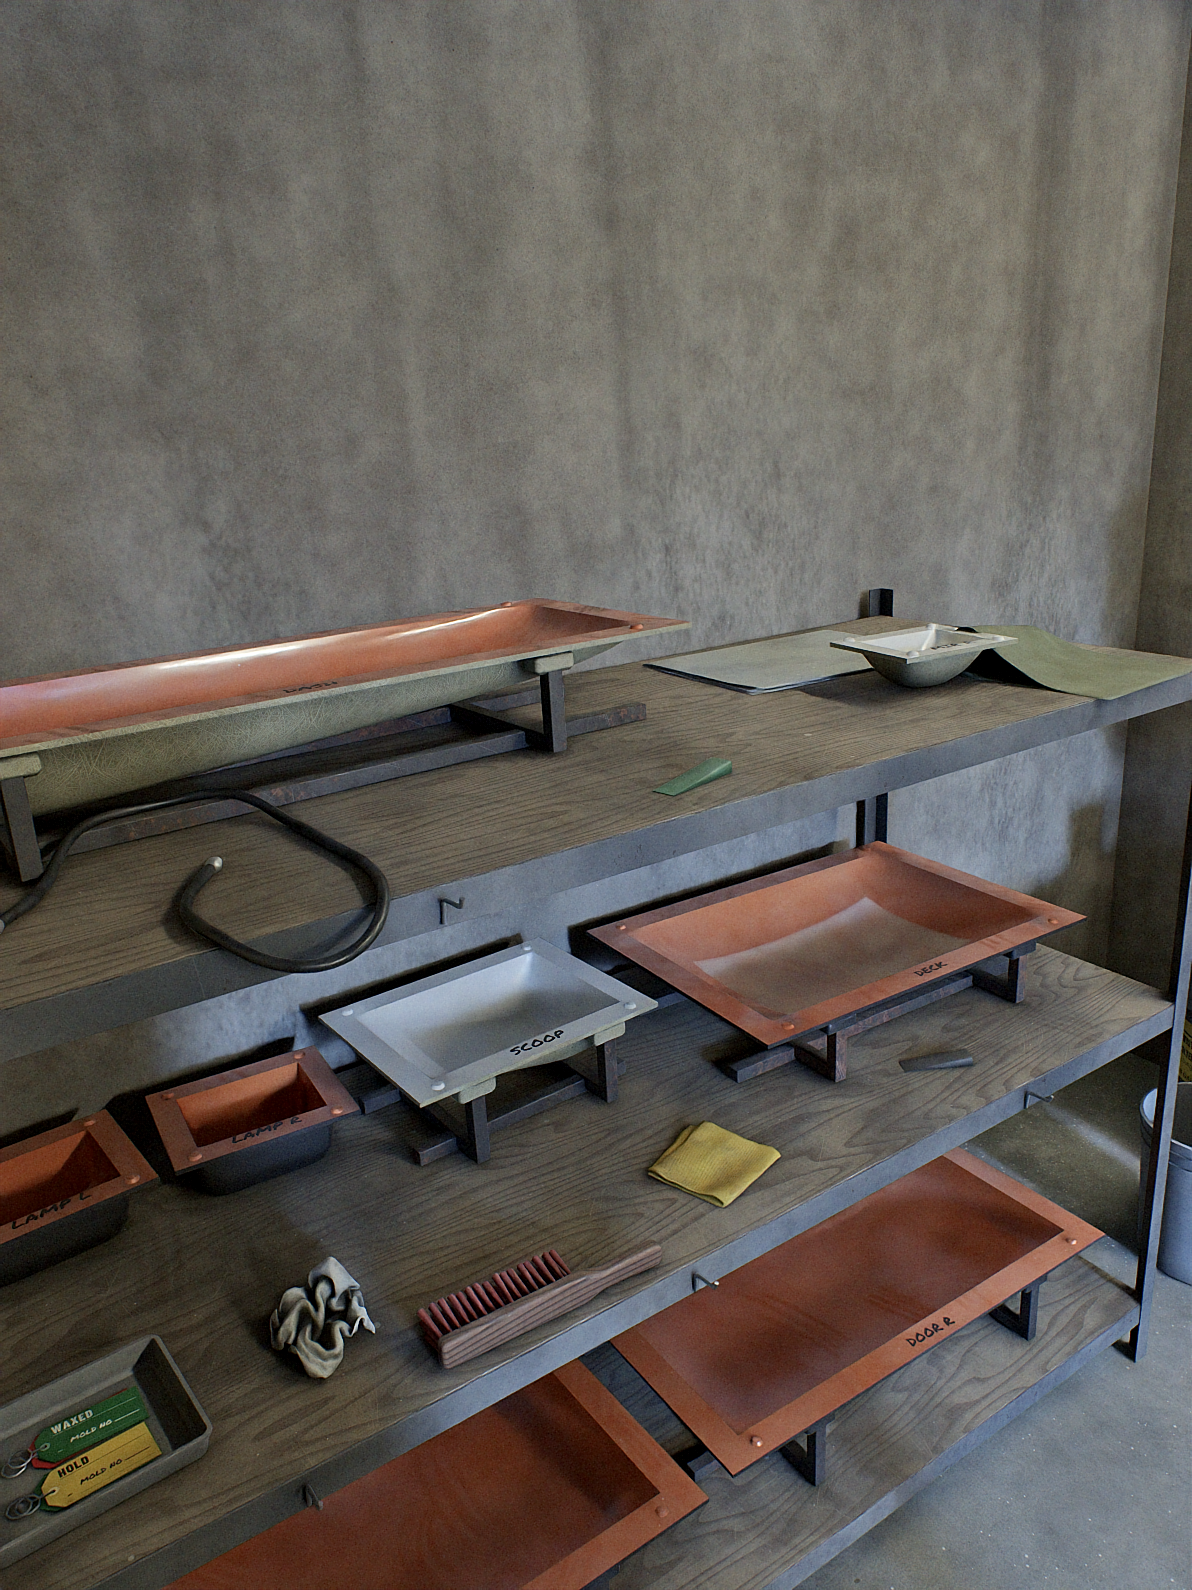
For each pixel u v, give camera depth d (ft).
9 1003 3.389
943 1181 8.789
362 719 5.115
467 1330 4.781
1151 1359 8.188
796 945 7.974
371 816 4.843
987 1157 10.448
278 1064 6.467
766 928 8.065
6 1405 4.576
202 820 4.851
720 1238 5.453
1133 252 9.586
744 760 5.331
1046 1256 7.714
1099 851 11.384
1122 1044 7.044
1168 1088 7.488
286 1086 6.478
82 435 5.566
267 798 4.997
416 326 6.355
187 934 3.792
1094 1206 9.748
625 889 8.114
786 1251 8.487
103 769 4.480
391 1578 6.254
